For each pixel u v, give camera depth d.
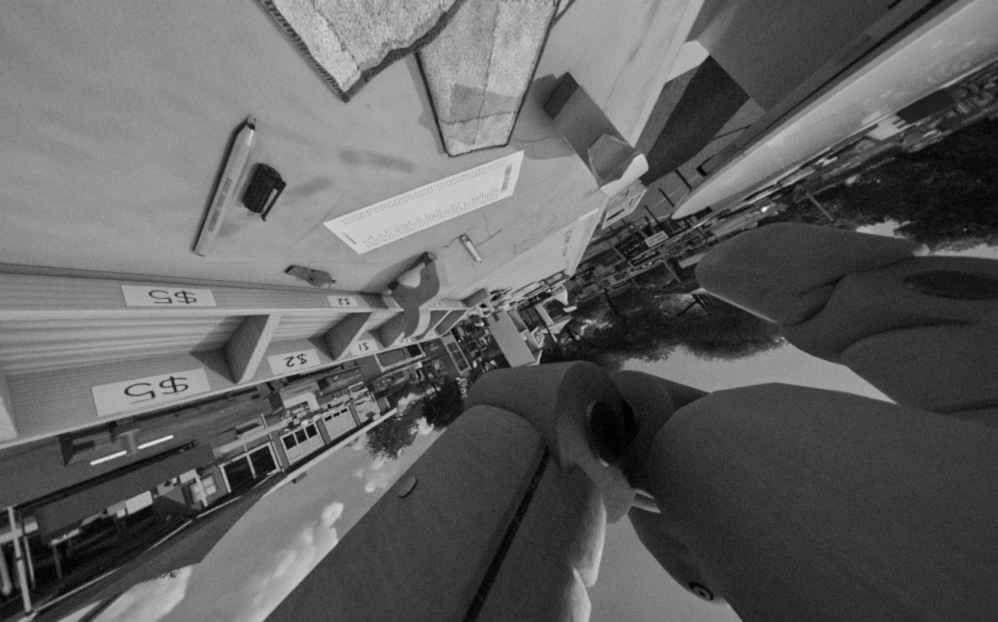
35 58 0.077
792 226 0.050
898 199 14.592
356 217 0.207
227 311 0.200
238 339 0.281
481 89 0.144
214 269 0.192
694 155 2.077
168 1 0.078
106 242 0.138
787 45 0.685
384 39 0.105
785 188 1.864
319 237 0.211
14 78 0.079
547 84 0.167
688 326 24.338
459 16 0.107
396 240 0.268
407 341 0.651
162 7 0.079
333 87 0.115
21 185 0.102
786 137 0.543
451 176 0.211
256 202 0.148
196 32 0.086
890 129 1.082
